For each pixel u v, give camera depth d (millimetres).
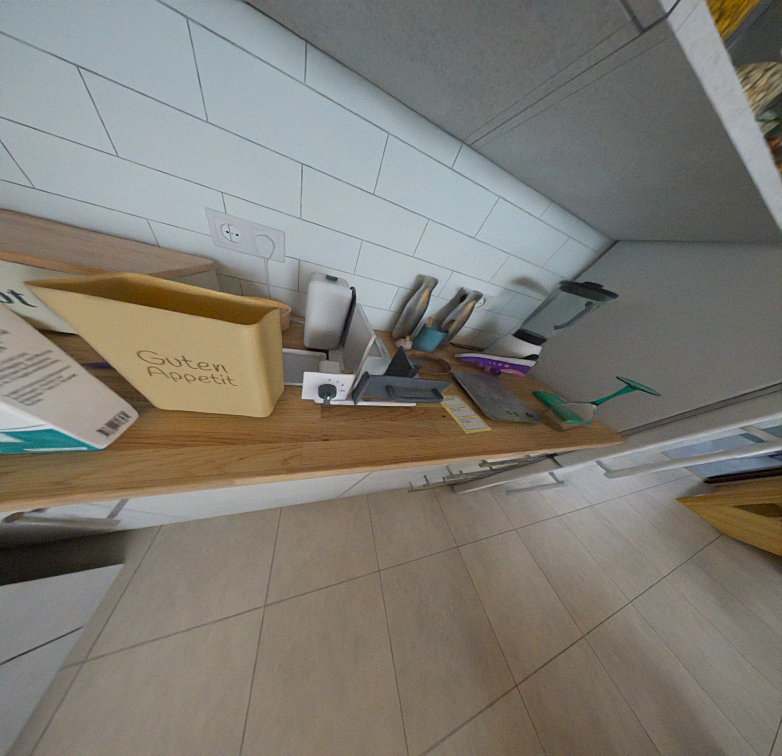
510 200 467
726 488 1751
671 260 490
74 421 165
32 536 431
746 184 277
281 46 277
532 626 730
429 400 298
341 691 524
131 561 609
